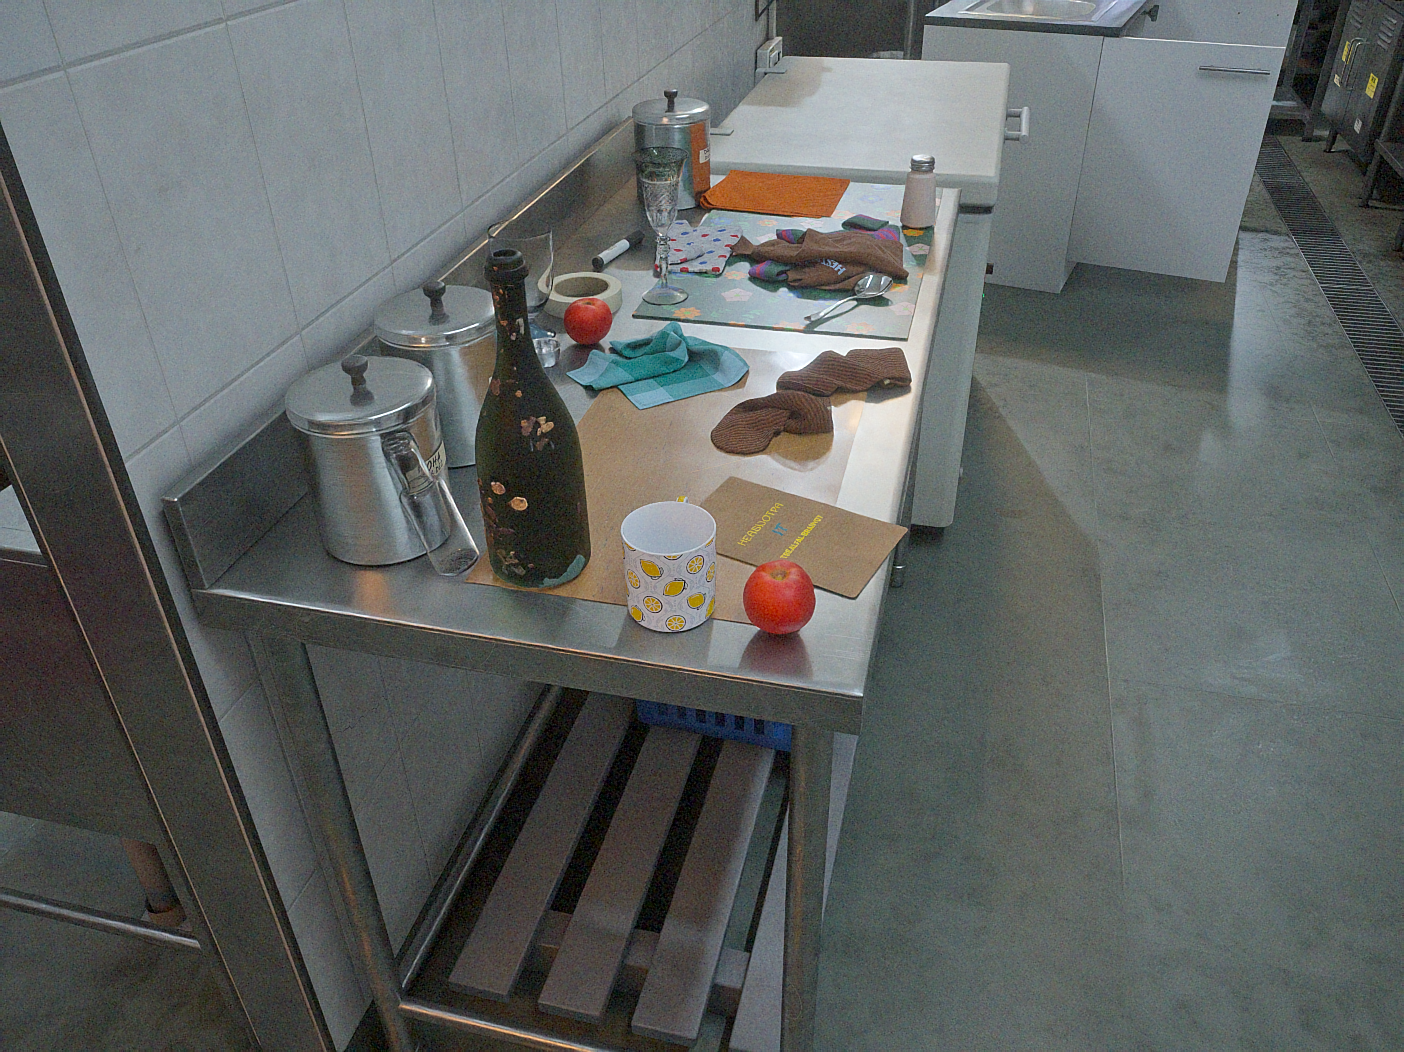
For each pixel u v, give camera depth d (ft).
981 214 6.757
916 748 6.544
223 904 4.131
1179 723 6.676
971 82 8.684
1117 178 11.423
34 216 2.636
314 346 3.836
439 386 3.676
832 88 8.601
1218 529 8.389
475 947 5.098
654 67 7.173
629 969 5.128
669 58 7.469
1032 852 5.893
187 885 4.131
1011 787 6.277
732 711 3.013
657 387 4.342
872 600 3.196
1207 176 11.033
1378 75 14.206
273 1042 4.655
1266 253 13.215
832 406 4.194
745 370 4.385
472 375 3.699
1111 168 11.400
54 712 3.889
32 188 2.625
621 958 5.067
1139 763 6.411
